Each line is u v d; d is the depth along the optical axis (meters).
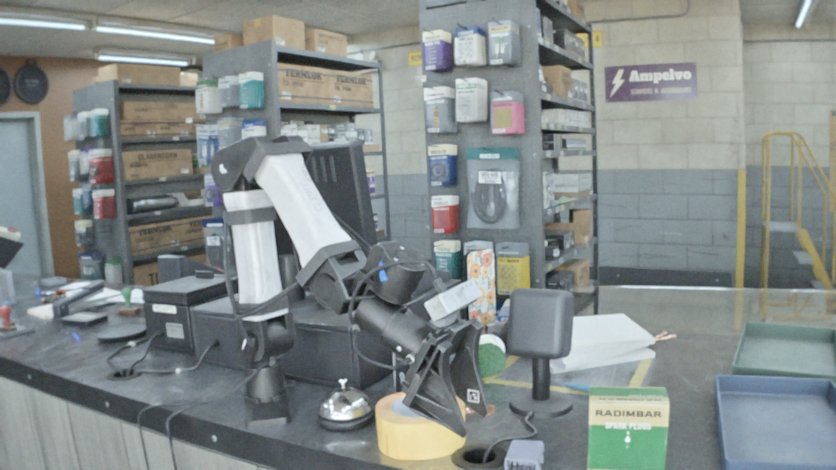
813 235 5.552
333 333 1.038
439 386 0.749
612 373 1.057
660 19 4.641
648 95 4.804
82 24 4.024
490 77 2.959
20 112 5.053
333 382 1.058
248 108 3.597
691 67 4.598
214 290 1.327
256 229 0.921
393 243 0.794
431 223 3.255
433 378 0.751
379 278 0.773
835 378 0.863
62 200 5.547
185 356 1.264
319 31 3.931
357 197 1.070
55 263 5.514
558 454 0.780
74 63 5.519
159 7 4.219
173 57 5.979
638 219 5.037
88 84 5.691
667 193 4.884
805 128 5.412
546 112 3.291
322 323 1.049
